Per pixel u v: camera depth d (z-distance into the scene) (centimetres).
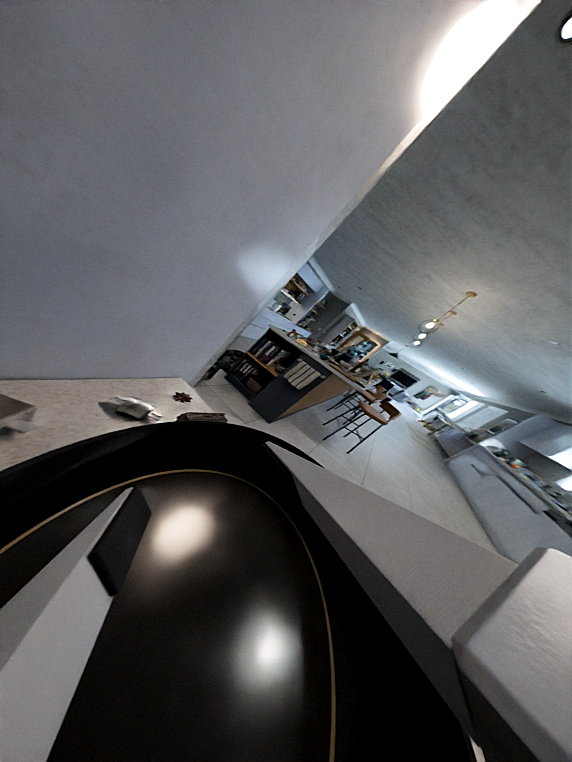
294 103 17.7
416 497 234.9
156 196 17.4
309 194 25.2
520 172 98.1
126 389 30.2
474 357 399.4
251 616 16.6
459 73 23.7
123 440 17.0
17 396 21.4
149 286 23.1
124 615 13.3
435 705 13.2
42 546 13.9
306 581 21.0
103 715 10.5
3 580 12.1
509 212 117.6
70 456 13.9
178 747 10.8
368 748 13.1
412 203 151.6
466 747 11.5
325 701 14.9
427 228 165.4
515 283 164.0
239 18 13.0
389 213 175.1
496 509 270.7
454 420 778.5
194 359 38.8
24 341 20.5
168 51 12.5
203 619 15.0
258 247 27.1
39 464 12.2
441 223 152.7
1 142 11.8
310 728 13.5
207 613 15.4
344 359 228.3
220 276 27.4
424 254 198.2
